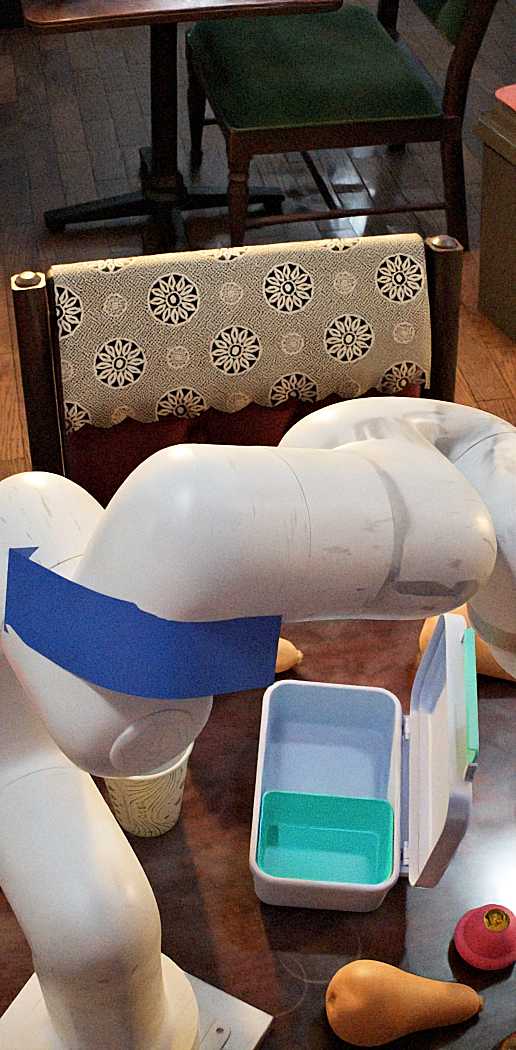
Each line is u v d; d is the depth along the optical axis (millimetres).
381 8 2806
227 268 1353
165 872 1043
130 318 1341
